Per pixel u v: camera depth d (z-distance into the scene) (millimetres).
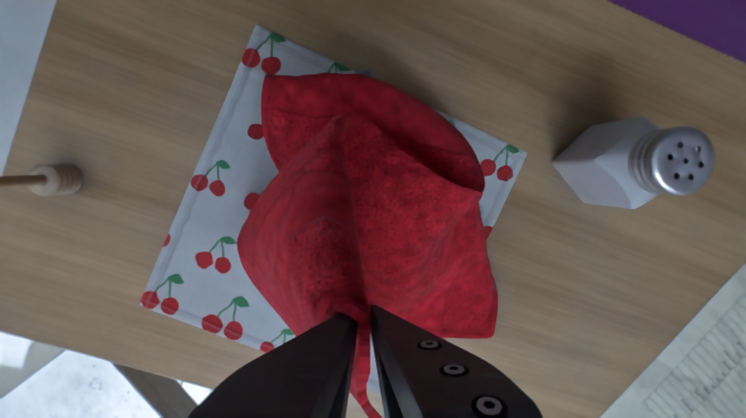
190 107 299
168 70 296
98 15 288
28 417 347
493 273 336
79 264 300
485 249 312
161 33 293
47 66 287
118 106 294
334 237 151
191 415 67
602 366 353
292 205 177
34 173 268
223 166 305
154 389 375
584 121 333
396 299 279
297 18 302
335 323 118
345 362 112
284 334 320
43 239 296
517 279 338
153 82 295
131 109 295
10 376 1156
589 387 354
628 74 334
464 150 254
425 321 327
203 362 316
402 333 108
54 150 292
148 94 296
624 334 353
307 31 304
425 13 312
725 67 342
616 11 328
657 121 340
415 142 252
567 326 347
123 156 297
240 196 308
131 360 310
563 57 327
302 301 149
